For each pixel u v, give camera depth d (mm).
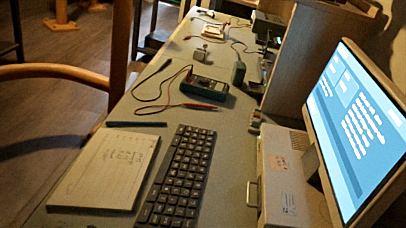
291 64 824
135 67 2280
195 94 877
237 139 745
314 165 595
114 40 1264
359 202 421
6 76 1247
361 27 789
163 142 656
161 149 635
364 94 509
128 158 577
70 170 514
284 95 874
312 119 689
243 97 948
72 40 2364
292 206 528
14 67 1273
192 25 1440
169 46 1133
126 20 1236
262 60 1209
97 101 1782
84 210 466
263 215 500
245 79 1073
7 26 2255
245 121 828
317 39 794
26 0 2790
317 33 785
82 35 2493
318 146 610
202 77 924
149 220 479
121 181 525
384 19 782
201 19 1564
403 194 564
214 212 534
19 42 1822
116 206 480
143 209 490
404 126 387
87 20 2798
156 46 2354
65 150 1393
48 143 1399
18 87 1684
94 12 3028
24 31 2264
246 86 1025
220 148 695
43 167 1279
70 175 506
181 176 576
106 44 2477
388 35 745
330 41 801
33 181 1208
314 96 727
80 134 1509
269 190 546
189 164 614
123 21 1229
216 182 599
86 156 551
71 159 1358
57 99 1692
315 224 507
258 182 589
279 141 694
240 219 537
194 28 1409
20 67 1287
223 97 873
